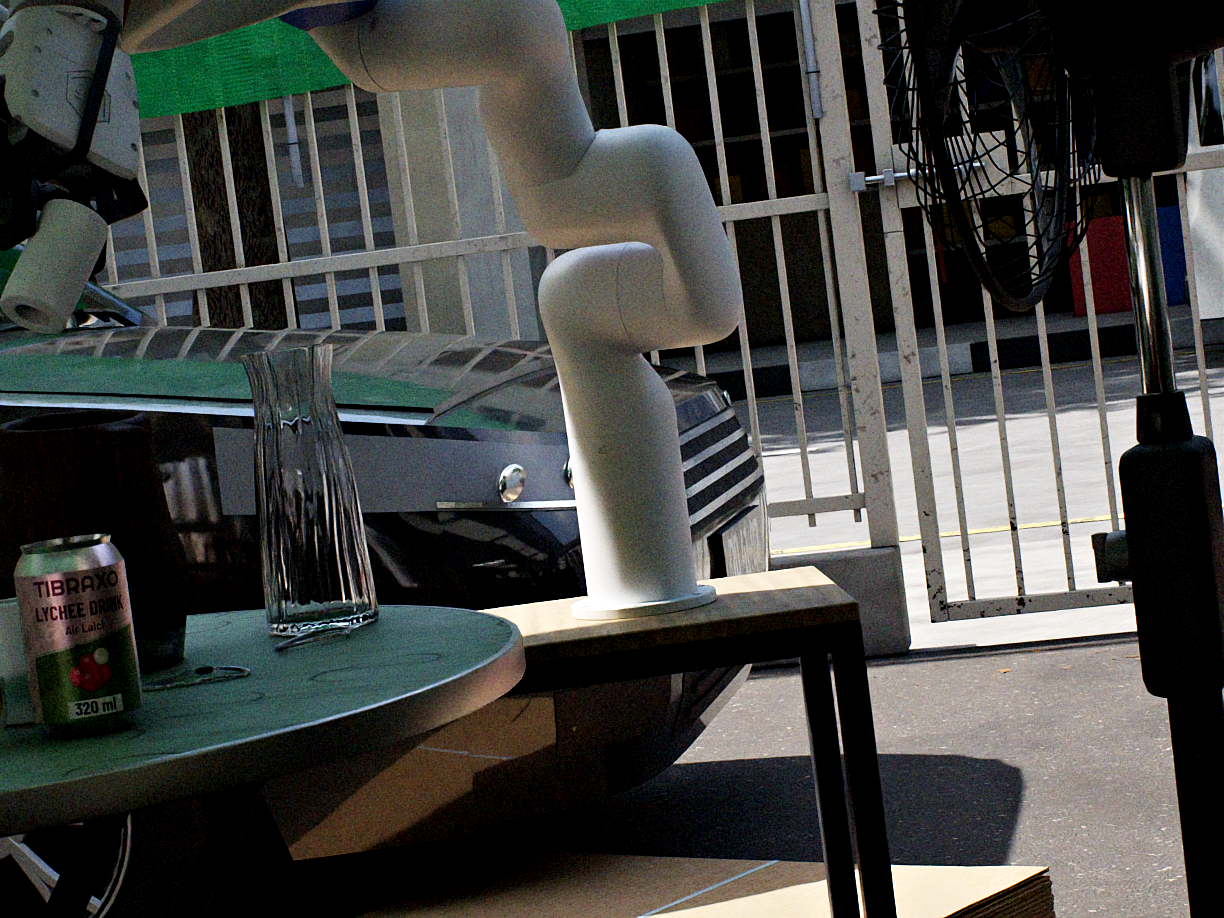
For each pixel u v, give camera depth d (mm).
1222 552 2122
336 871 4990
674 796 5282
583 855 4344
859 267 6555
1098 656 6229
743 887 4000
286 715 1741
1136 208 2097
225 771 1656
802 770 5374
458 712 1807
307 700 1792
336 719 1709
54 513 2006
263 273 6832
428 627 2075
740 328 6640
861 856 2445
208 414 3984
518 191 2459
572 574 4061
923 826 4760
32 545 1785
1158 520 2085
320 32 2350
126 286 6898
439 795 4045
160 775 1633
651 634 2424
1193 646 2086
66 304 1852
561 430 4155
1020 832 4624
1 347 4594
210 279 6858
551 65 2383
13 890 4128
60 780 1608
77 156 1905
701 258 2455
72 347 4592
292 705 1779
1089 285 6480
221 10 2175
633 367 2533
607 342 2514
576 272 2514
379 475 4003
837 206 6552
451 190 6737
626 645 2423
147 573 1994
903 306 6549
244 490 3976
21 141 1893
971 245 2010
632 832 5010
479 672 1840
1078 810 4732
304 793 4026
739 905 3897
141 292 6892
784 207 6591
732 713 6099
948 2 2012
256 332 4999
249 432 3980
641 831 5008
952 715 5745
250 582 3982
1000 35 2109
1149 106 2076
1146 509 2088
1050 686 5933
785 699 6190
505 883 4221
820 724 2702
